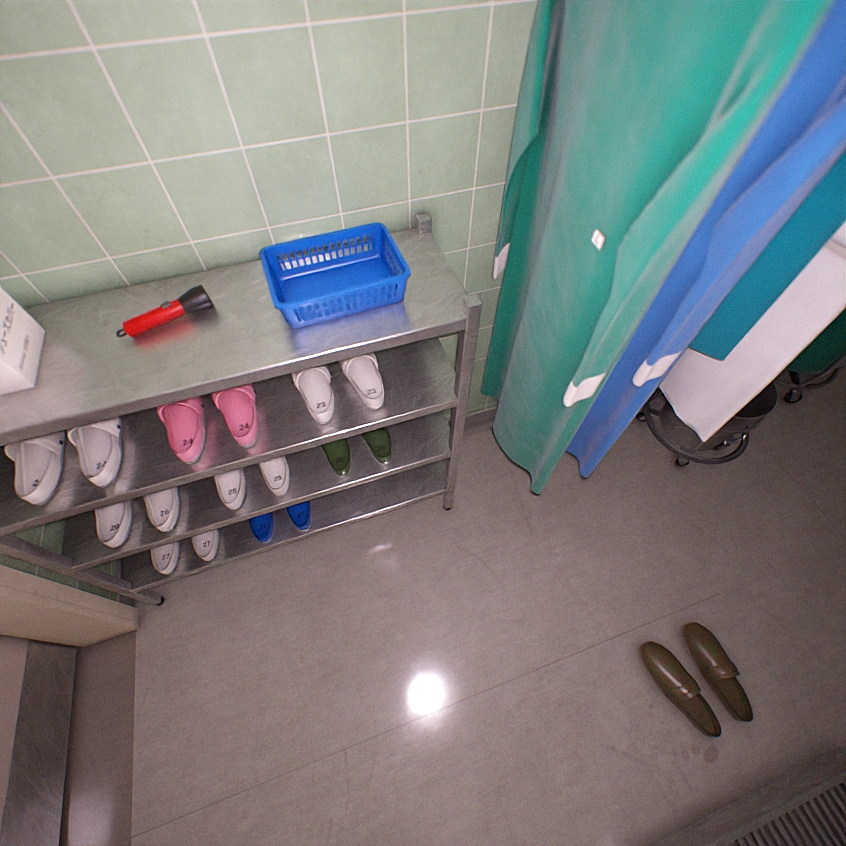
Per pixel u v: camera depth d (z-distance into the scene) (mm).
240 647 1385
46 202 712
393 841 1134
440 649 1380
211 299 838
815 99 481
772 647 1381
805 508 1638
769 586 1483
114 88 629
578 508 1641
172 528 1117
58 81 604
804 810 1068
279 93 697
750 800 1121
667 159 498
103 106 641
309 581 1496
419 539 1577
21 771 1079
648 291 589
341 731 1263
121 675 1343
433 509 1640
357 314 814
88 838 1139
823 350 1670
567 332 787
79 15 562
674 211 478
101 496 894
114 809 1170
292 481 1200
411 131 809
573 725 1270
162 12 584
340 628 1415
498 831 1144
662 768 1215
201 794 1187
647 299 602
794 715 1282
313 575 1507
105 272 833
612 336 665
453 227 1008
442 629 1412
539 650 1378
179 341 777
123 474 922
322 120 747
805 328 839
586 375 746
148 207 767
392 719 1279
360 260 898
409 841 1134
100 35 582
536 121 707
